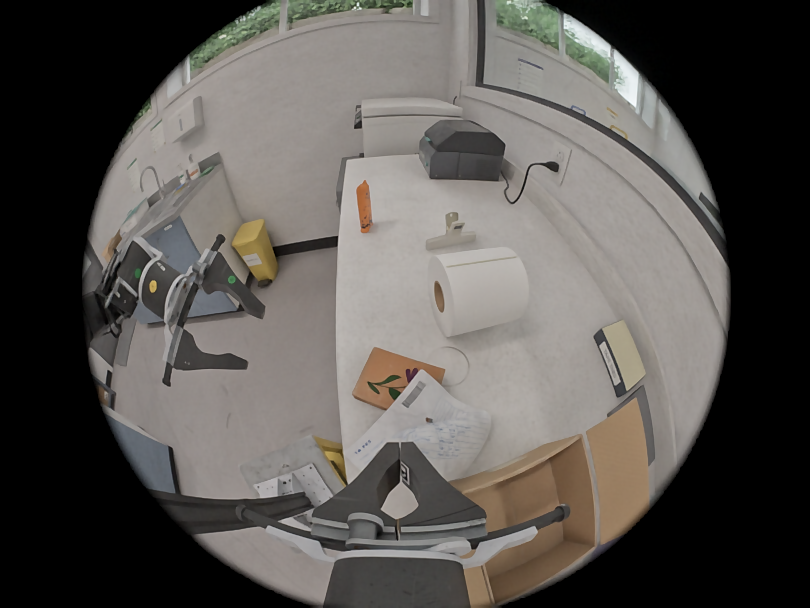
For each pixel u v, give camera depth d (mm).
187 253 867
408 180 648
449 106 738
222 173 1054
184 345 151
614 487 100
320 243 1735
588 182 391
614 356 276
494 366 313
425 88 977
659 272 240
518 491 196
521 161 633
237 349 1232
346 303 378
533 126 510
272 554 428
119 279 97
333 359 1236
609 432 146
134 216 688
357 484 104
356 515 70
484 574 78
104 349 689
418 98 933
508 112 597
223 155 988
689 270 153
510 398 283
